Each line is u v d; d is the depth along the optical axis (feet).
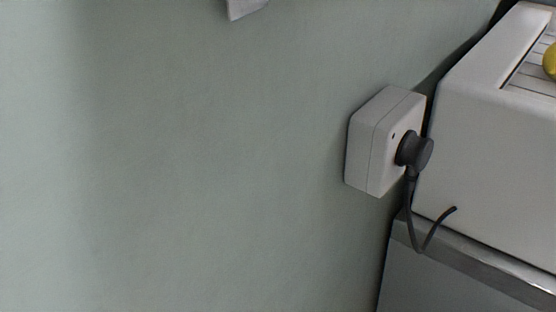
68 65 0.607
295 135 1.176
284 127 1.117
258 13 0.883
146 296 0.918
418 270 2.183
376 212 2.023
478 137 1.743
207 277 1.078
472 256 1.939
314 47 1.096
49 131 0.619
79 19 0.596
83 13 0.597
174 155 0.835
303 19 1.016
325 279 1.783
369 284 2.389
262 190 1.140
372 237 2.115
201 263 1.036
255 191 1.114
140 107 0.731
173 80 0.767
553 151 1.587
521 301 1.894
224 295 1.175
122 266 0.830
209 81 0.840
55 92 0.606
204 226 0.993
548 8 2.377
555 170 1.615
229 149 0.965
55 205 0.668
